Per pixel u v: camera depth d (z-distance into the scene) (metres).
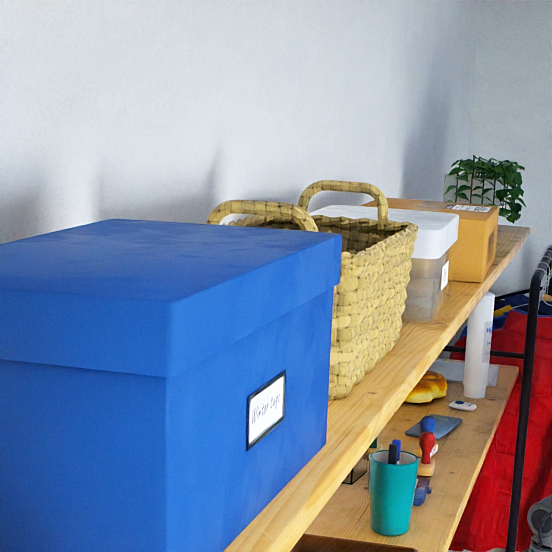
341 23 1.904
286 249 0.774
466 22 3.402
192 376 0.609
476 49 3.685
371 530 1.702
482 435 2.227
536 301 2.948
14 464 0.607
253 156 1.530
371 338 1.149
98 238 0.787
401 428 2.237
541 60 3.658
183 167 1.279
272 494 0.787
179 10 1.193
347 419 1.001
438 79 2.996
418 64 2.677
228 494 0.692
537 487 3.248
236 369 0.681
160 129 1.195
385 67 2.308
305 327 0.822
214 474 0.663
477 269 1.802
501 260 2.100
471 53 3.590
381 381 1.142
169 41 1.180
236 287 0.651
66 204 1.001
